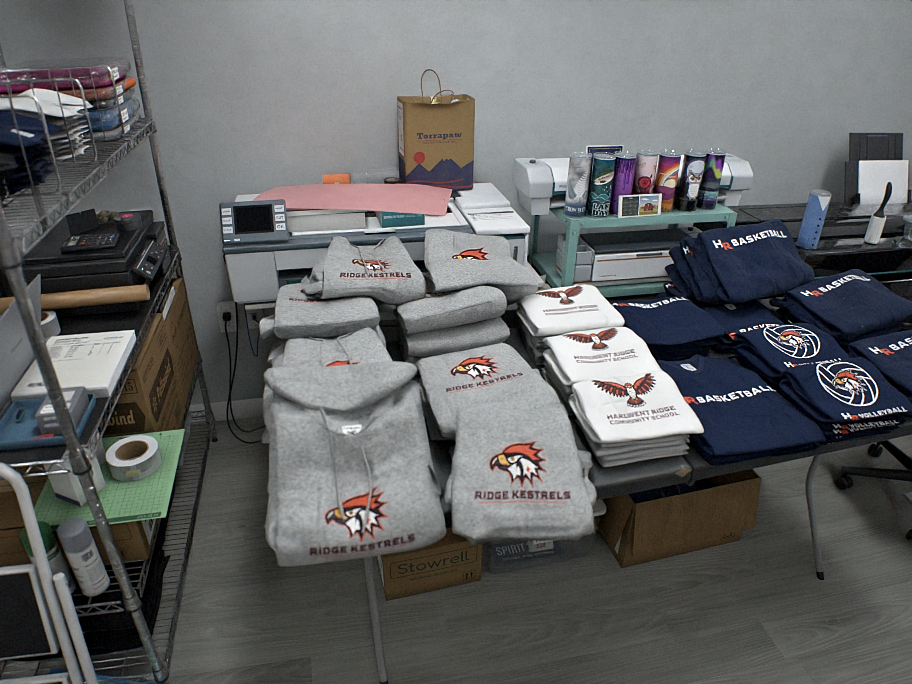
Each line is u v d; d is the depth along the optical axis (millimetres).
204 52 2128
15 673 1735
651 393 1532
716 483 2347
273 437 1300
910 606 1979
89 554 1428
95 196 2274
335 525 1214
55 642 1336
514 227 2080
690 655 1842
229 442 2694
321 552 1197
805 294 1980
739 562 2153
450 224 2114
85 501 1529
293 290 1811
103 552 1543
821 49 2578
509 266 1854
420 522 1221
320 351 1482
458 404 1464
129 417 1750
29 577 1284
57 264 1708
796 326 1841
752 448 1460
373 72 2275
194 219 2391
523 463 1329
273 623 1923
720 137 2679
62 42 2019
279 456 1247
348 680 1765
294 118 2295
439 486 1377
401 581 1981
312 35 2175
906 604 1986
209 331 2621
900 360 1699
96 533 1510
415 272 1810
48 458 1253
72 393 1358
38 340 1134
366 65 2259
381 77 2289
